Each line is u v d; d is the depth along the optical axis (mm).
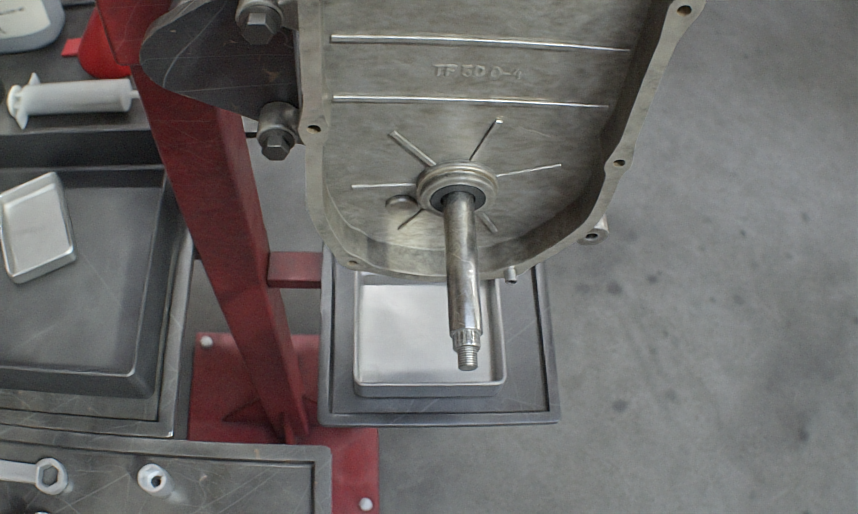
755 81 1565
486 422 574
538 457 1097
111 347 526
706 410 1153
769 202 1386
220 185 486
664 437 1125
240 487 487
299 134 347
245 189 519
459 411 585
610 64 320
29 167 600
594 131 364
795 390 1180
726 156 1436
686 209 1357
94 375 462
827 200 1406
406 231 446
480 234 452
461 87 333
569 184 406
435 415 574
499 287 644
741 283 1283
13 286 542
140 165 610
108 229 577
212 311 1177
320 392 576
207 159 459
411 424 569
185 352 1137
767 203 1384
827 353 1221
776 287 1285
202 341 1130
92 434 485
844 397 1177
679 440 1124
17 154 582
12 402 497
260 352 759
